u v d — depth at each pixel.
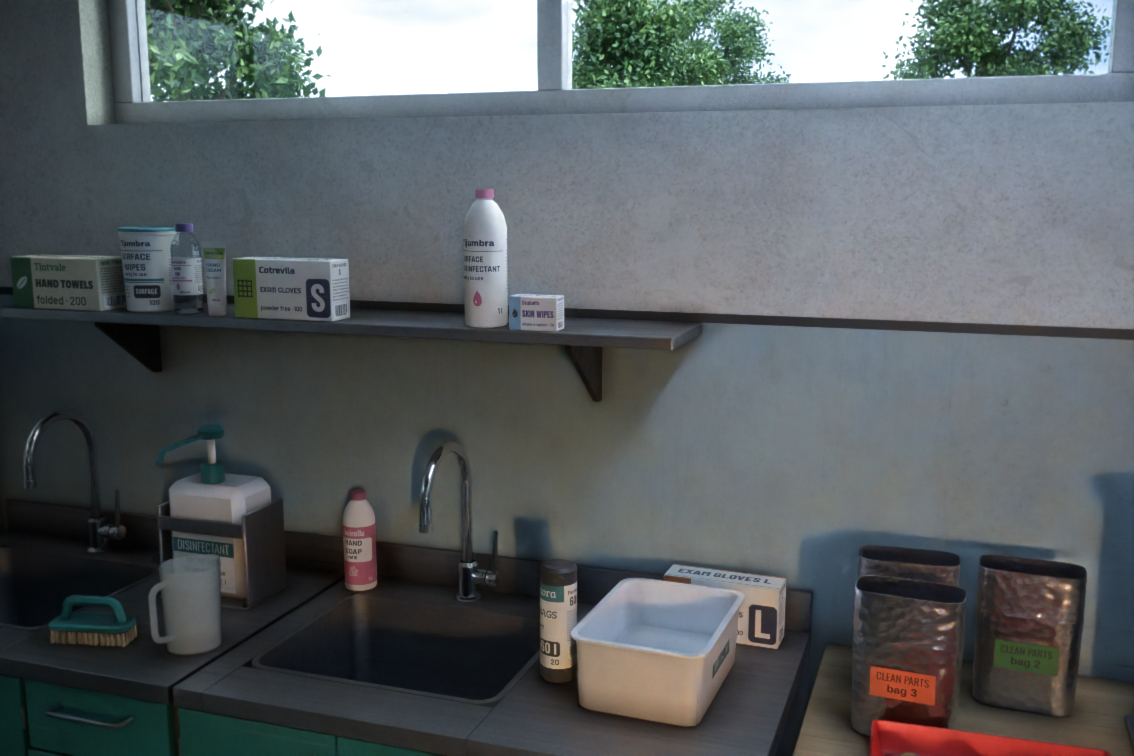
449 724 1.814
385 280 2.384
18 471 2.814
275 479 2.560
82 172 2.599
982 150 1.955
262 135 2.425
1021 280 1.969
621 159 2.171
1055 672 1.865
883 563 1.923
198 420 2.604
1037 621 1.862
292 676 1.992
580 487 2.312
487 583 2.332
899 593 1.843
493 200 2.273
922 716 1.771
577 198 2.213
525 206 2.252
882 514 2.116
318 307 2.190
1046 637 1.861
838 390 2.105
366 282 2.400
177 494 2.327
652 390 2.226
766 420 2.160
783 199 2.082
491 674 2.313
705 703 1.834
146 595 2.386
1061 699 1.873
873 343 2.069
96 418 2.703
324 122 2.370
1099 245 1.919
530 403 2.318
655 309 2.198
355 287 2.411
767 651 2.098
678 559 2.267
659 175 2.151
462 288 2.328
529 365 2.305
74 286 2.379
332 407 2.478
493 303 2.078
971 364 2.018
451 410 2.382
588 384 2.182
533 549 2.372
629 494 2.279
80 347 2.684
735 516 2.212
